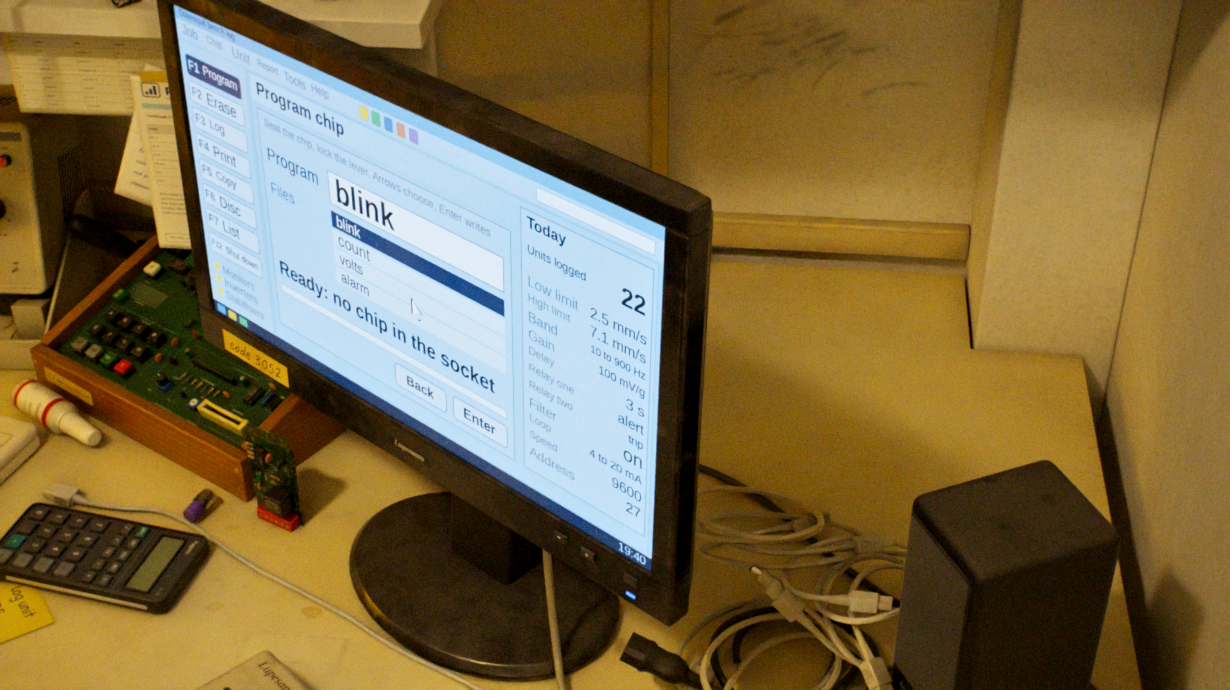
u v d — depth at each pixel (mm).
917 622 1104
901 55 1552
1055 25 1360
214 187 1206
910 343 1556
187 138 1199
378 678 1228
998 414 1470
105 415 1461
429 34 1199
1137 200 1444
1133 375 1450
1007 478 1087
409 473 1413
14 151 1494
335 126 1075
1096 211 1455
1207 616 1159
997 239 1482
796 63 1569
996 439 1442
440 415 1131
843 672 1228
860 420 1465
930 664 1100
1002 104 1447
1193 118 1284
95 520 1349
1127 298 1494
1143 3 1341
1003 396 1491
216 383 1438
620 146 1641
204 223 1237
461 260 1043
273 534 1354
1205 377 1202
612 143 1640
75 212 1585
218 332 1285
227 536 1353
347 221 1110
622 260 942
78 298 1595
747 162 1636
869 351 1547
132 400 1426
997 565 1022
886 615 1158
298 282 1183
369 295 1129
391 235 1083
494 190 993
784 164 1632
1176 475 1273
